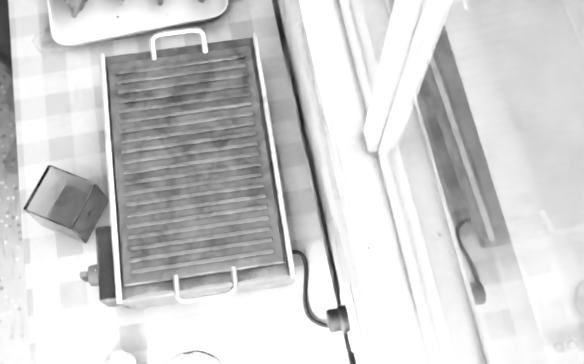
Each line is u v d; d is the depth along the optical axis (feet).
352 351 3.156
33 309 3.350
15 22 3.903
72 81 3.774
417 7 1.999
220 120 3.394
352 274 2.936
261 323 3.323
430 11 1.979
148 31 3.827
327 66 3.167
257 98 3.434
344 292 3.026
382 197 2.950
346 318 3.023
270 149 3.351
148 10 3.916
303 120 3.754
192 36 3.868
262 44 3.849
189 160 3.322
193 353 3.259
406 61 2.257
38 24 3.898
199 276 3.156
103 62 3.515
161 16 3.902
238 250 3.170
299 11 3.300
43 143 3.649
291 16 3.439
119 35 3.790
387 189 2.933
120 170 3.306
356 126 3.063
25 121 3.693
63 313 3.343
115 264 3.156
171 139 3.360
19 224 6.444
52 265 3.424
